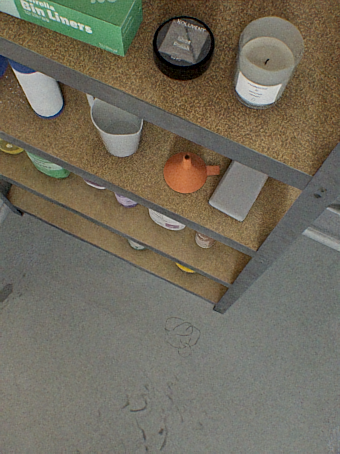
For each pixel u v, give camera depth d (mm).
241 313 1770
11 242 1829
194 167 940
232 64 614
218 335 1751
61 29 614
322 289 1793
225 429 1674
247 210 937
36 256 1816
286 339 1749
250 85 554
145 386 1707
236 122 594
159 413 1685
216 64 614
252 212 954
